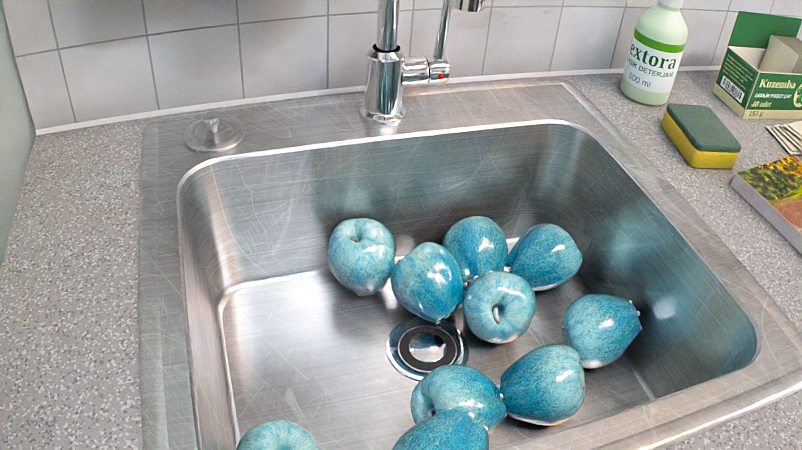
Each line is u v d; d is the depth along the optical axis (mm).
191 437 390
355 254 670
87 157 623
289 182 669
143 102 676
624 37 809
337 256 677
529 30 763
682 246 581
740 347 508
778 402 431
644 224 635
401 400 624
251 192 662
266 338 673
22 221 541
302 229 712
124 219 552
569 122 721
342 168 678
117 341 447
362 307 716
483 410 542
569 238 707
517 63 791
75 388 412
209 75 681
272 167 652
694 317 570
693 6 804
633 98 777
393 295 733
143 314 465
